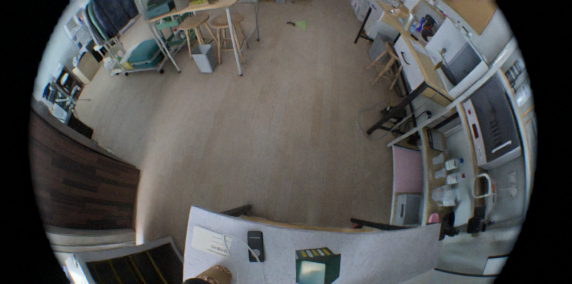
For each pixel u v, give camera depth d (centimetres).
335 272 20.0
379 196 103.2
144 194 91.5
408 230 28.8
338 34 170.8
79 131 75.9
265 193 101.1
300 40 158.0
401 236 28.3
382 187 105.7
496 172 24.6
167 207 91.0
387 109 117.4
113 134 105.8
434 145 71.4
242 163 107.1
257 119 119.3
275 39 156.2
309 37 161.7
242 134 114.5
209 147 109.5
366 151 115.4
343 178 107.2
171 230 85.2
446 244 48.7
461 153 59.9
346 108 128.0
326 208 99.4
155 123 113.4
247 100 124.8
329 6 209.3
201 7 65.1
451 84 54.4
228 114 119.6
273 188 102.6
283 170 107.2
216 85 129.2
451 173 67.0
